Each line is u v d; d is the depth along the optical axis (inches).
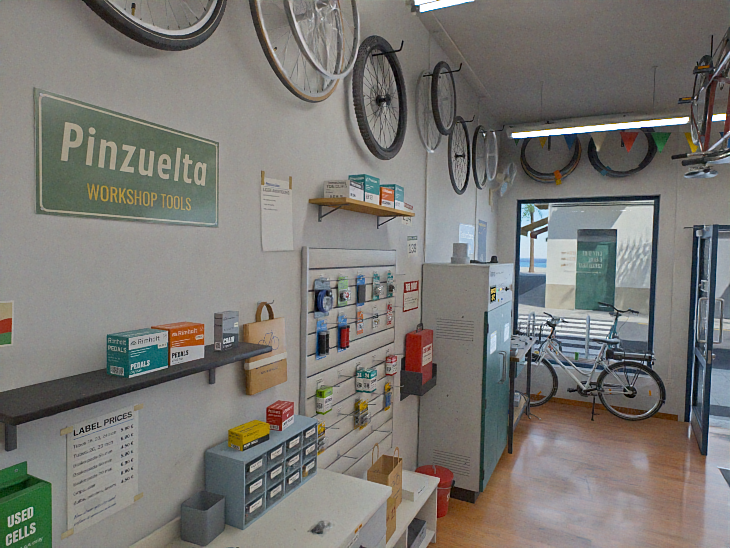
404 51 122.89
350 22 96.75
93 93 48.85
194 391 62.60
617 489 145.61
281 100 77.14
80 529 49.17
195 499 61.69
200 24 56.92
